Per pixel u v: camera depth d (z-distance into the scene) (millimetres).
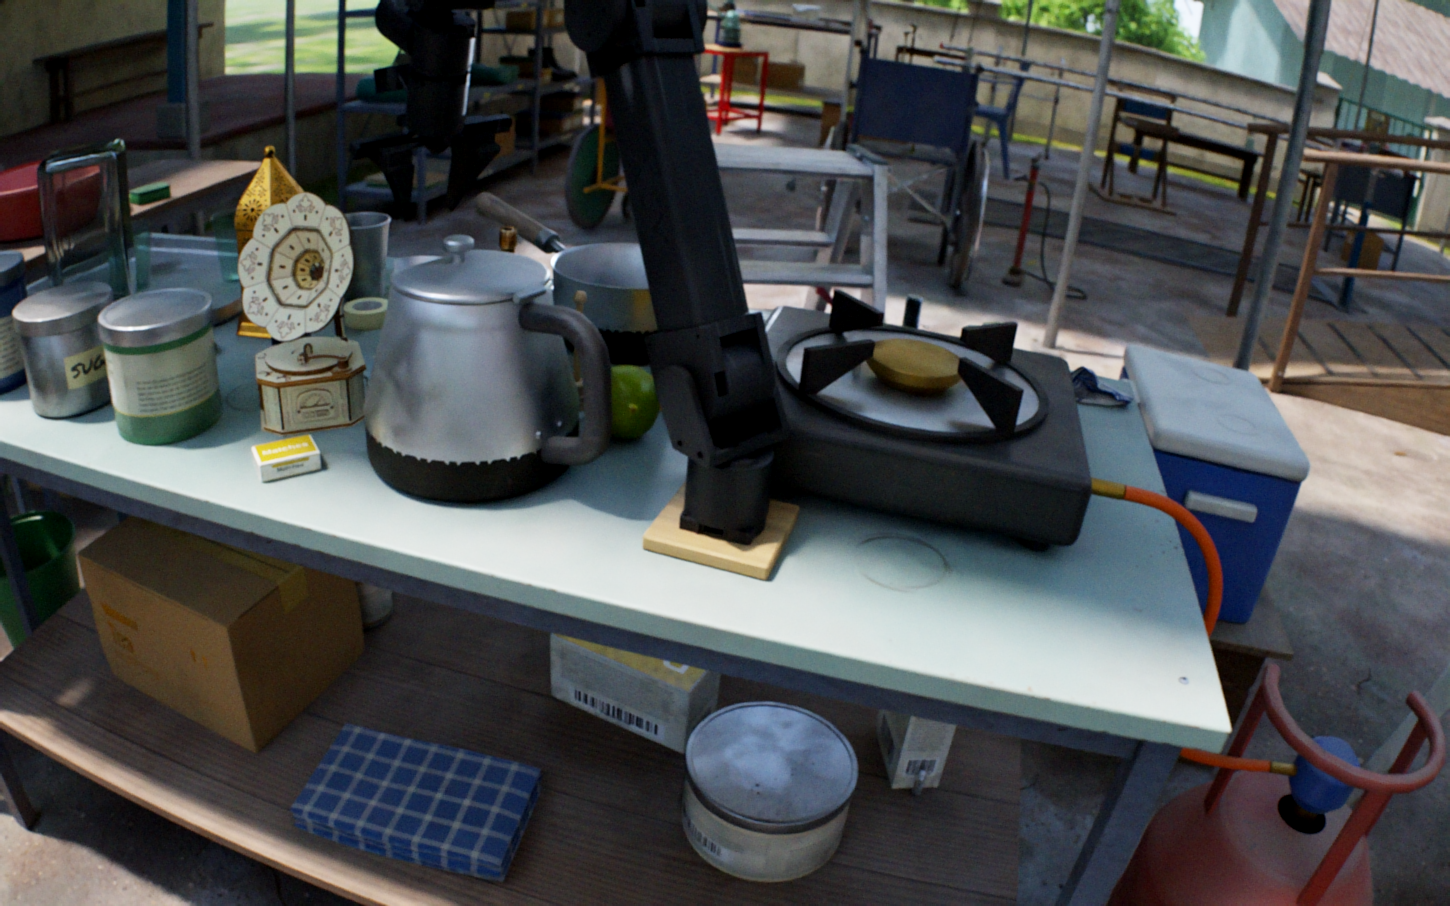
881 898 1042
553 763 1182
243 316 1003
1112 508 830
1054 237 5091
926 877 1071
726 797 1030
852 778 1067
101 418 815
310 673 1207
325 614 1214
